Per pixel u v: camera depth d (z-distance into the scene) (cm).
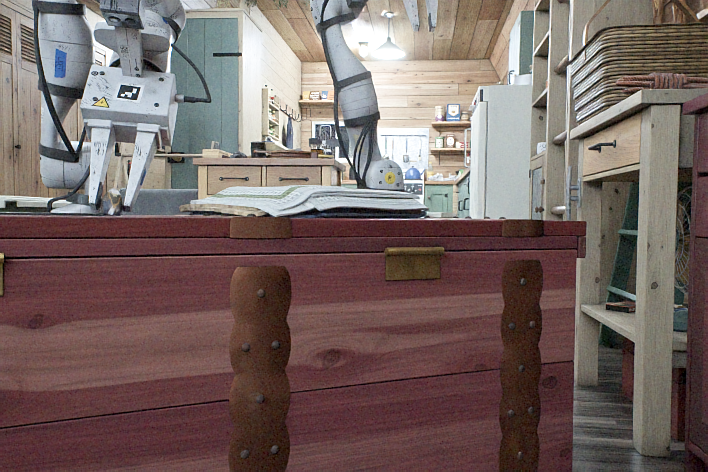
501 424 73.0
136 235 55.3
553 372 76.1
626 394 182.4
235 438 59.6
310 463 63.1
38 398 52.6
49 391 52.9
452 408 70.1
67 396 53.5
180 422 57.5
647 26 157.1
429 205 673.1
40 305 52.3
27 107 480.9
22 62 474.0
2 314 51.2
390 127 735.9
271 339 60.7
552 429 76.4
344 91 145.1
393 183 147.4
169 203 361.9
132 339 55.5
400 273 66.4
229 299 58.9
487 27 601.1
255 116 509.5
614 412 167.3
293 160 306.2
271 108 593.0
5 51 457.2
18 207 196.4
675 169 134.3
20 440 52.2
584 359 192.5
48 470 53.1
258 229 59.7
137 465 56.1
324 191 74.9
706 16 181.3
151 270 55.9
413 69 730.4
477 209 370.7
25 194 479.6
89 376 54.1
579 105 187.8
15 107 466.4
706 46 156.4
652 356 136.3
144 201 363.6
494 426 72.7
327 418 63.7
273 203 71.0
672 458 136.5
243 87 474.9
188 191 360.9
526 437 74.5
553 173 249.3
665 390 136.3
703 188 121.5
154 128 76.2
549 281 75.3
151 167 693.6
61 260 52.8
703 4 219.4
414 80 730.7
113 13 70.4
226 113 475.3
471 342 70.8
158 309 56.3
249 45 489.7
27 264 51.8
